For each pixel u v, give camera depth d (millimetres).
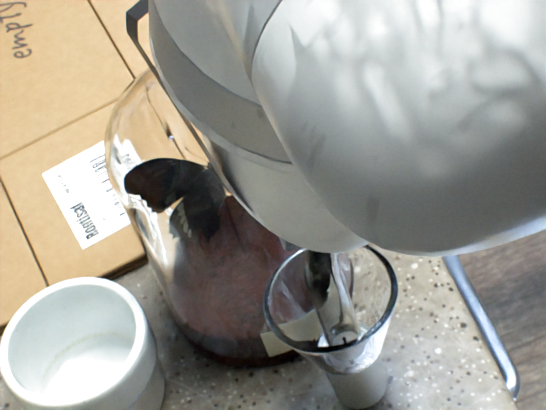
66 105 723
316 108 239
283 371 604
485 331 707
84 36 752
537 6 221
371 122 233
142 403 588
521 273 1720
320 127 240
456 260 739
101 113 714
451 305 605
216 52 294
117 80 726
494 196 238
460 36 224
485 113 227
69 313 612
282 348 598
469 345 591
